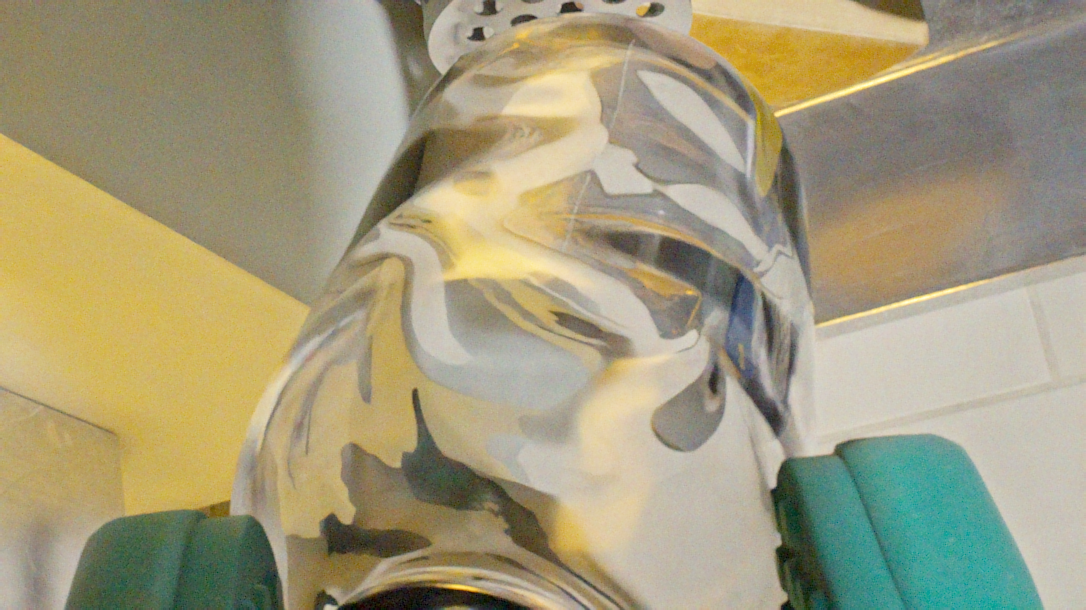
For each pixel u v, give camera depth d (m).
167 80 0.586
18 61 0.518
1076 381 0.662
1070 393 0.660
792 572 0.098
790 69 0.666
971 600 0.085
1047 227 0.671
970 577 0.086
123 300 0.604
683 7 0.461
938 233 0.695
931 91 0.721
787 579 0.099
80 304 0.605
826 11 0.646
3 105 0.505
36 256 0.570
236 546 0.100
